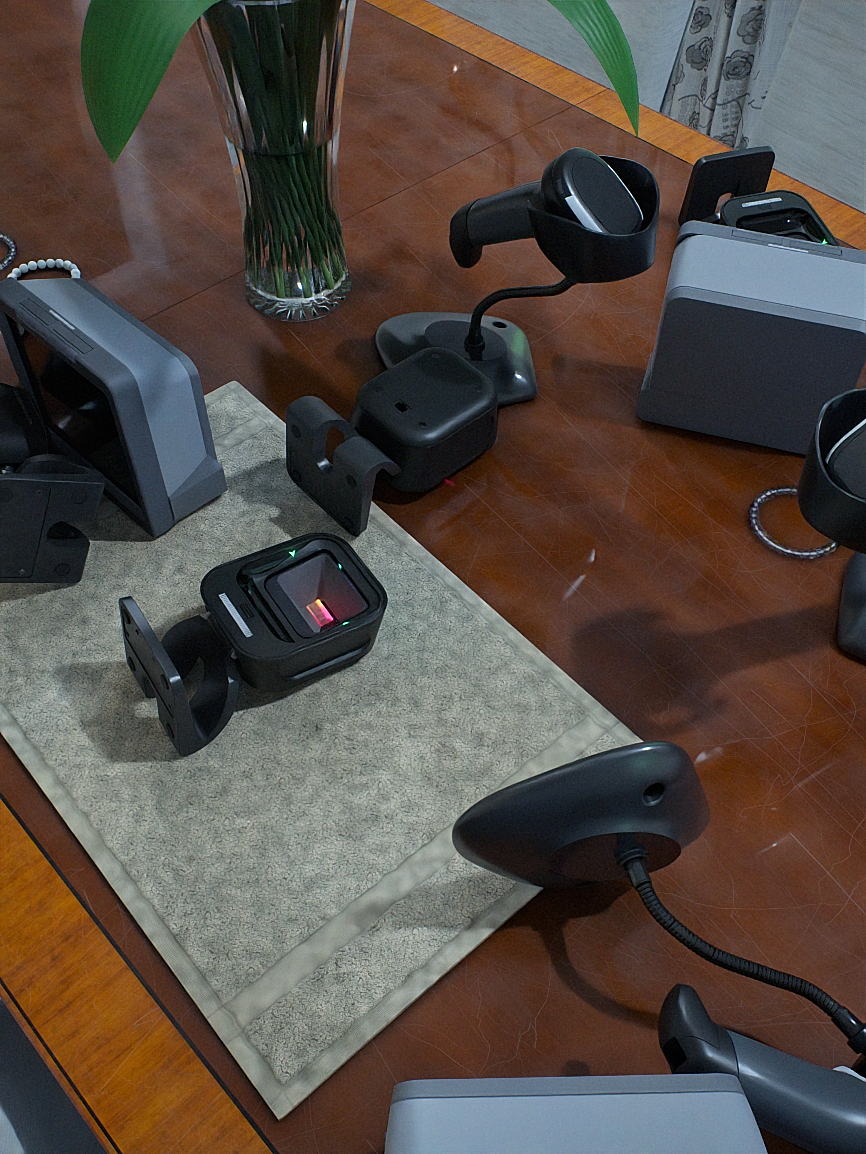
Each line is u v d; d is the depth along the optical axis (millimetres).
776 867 633
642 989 588
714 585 764
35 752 670
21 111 1163
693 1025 491
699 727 691
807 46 1201
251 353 915
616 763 534
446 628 733
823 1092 485
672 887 624
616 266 715
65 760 667
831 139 1216
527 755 673
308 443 756
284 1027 569
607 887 624
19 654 716
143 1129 541
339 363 908
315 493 791
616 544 787
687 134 1146
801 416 818
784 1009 582
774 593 760
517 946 602
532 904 617
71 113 1161
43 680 703
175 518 775
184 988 586
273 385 890
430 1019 577
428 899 614
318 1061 559
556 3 614
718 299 768
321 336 930
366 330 936
